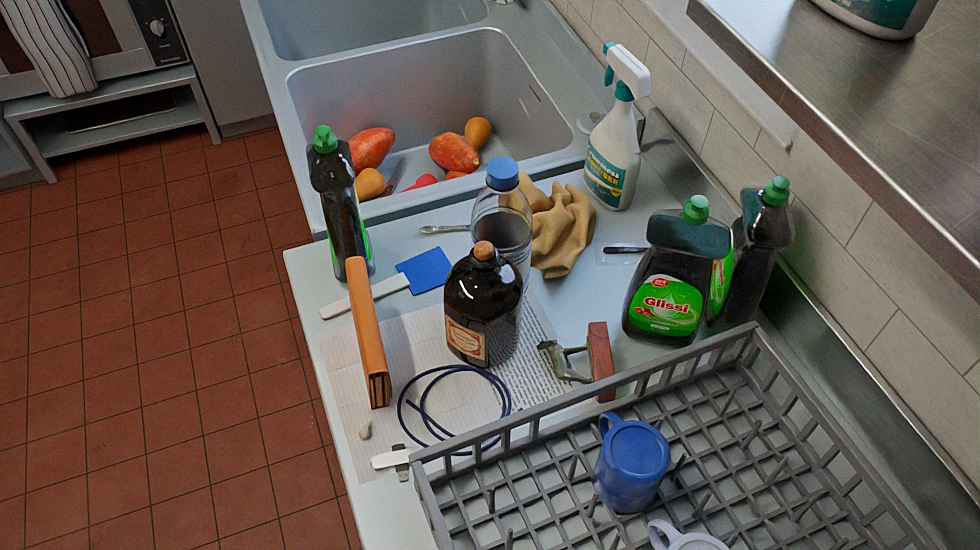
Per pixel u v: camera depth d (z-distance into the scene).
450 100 1.666
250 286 2.245
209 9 2.247
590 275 1.125
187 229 2.396
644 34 1.199
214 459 1.885
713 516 0.886
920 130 0.475
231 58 2.396
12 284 2.250
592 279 1.120
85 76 2.262
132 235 2.379
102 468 1.870
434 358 1.029
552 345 1.024
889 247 0.827
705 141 1.119
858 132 0.474
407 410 0.977
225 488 1.836
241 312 2.182
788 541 0.857
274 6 1.797
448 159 1.586
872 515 0.836
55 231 2.390
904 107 0.490
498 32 1.555
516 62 1.522
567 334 1.055
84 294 2.226
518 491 0.906
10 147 2.347
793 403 0.925
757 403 0.972
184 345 2.108
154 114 2.578
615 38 1.297
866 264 0.869
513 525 0.879
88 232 2.388
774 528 0.866
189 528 1.772
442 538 0.771
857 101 0.494
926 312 0.803
